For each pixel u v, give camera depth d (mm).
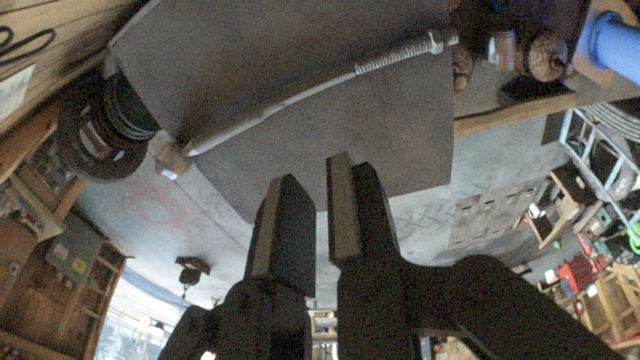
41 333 1195
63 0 222
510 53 231
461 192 1774
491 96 336
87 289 2261
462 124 305
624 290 2785
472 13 244
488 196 1816
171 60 150
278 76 167
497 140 1391
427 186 251
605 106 670
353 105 185
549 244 1633
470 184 1707
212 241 2369
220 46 147
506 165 1552
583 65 238
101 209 2073
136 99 870
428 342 4532
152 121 1015
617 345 1581
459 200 1849
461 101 349
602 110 697
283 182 73
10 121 376
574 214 1308
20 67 250
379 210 55
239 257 2612
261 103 165
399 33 142
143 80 158
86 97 755
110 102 763
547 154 1446
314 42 149
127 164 1009
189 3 120
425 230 2165
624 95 256
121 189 1794
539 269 3557
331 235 51
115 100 737
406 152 218
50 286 1623
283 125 198
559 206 1738
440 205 1891
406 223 2071
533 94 284
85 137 1086
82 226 2173
